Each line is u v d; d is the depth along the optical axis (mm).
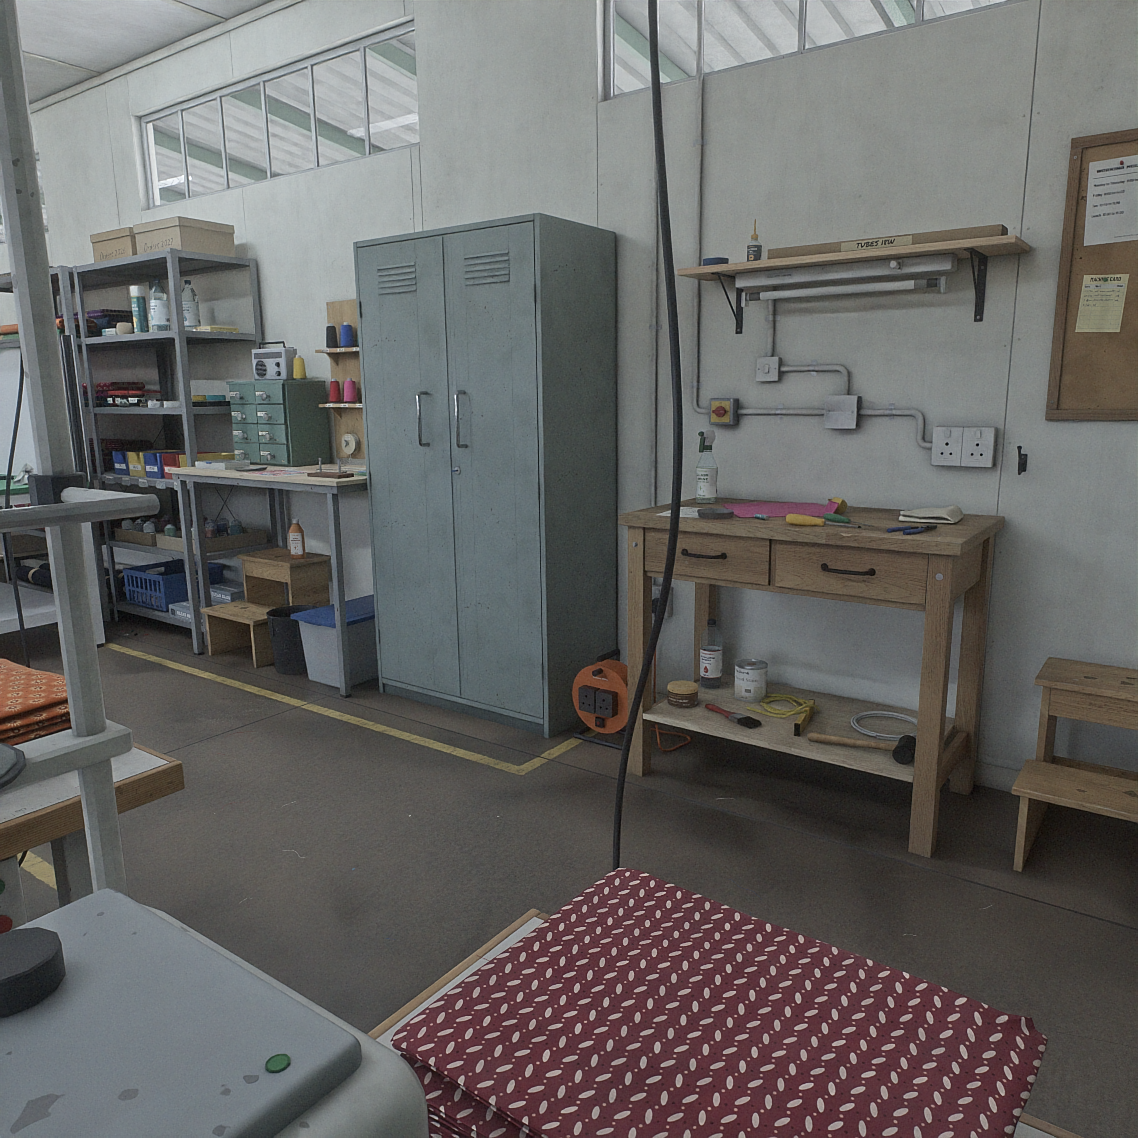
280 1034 226
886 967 568
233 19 4181
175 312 4084
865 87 2630
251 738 3219
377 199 3863
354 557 4362
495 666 3280
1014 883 2224
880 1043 507
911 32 2534
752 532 2464
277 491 4523
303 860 2371
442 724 3334
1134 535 2424
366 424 3466
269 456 4135
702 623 3149
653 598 3327
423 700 3563
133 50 4575
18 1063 217
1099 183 2324
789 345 2899
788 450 2962
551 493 3040
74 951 261
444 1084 495
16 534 5860
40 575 5339
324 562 4298
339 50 3913
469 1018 528
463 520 3249
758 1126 450
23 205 353
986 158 2478
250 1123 200
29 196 354
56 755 381
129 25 4266
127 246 4377
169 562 5077
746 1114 458
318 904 2165
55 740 393
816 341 2845
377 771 2925
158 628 4760
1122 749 2530
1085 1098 1550
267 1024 230
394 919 2100
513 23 3306
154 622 4887
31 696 1164
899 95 2580
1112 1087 1573
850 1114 456
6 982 232
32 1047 223
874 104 2624
